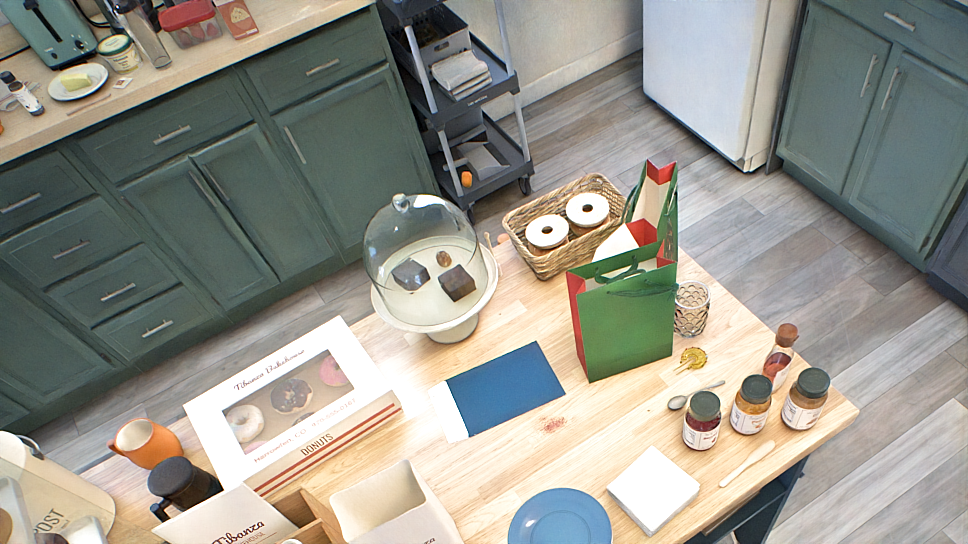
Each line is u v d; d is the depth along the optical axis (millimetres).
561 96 3132
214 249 2250
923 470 2053
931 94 1941
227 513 907
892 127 2115
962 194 2075
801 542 1973
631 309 1028
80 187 1877
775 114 2543
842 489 2044
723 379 1148
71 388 2306
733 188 2730
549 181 2847
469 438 1132
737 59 2286
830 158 2410
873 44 2002
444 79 2251
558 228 1270
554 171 2875
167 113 1870
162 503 1023
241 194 2167
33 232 1891
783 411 1077
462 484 1090
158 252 2155
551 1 2818
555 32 2937
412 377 1206
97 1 1800
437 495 1084
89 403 2460
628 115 3020
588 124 3012
